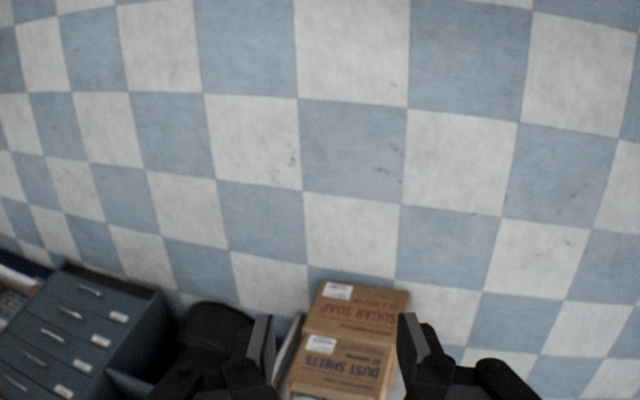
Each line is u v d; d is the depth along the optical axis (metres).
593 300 1.320
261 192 1.461
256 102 1.294
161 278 1.870
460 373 0.148
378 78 1.158
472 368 0.150
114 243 1.850
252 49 1.209
